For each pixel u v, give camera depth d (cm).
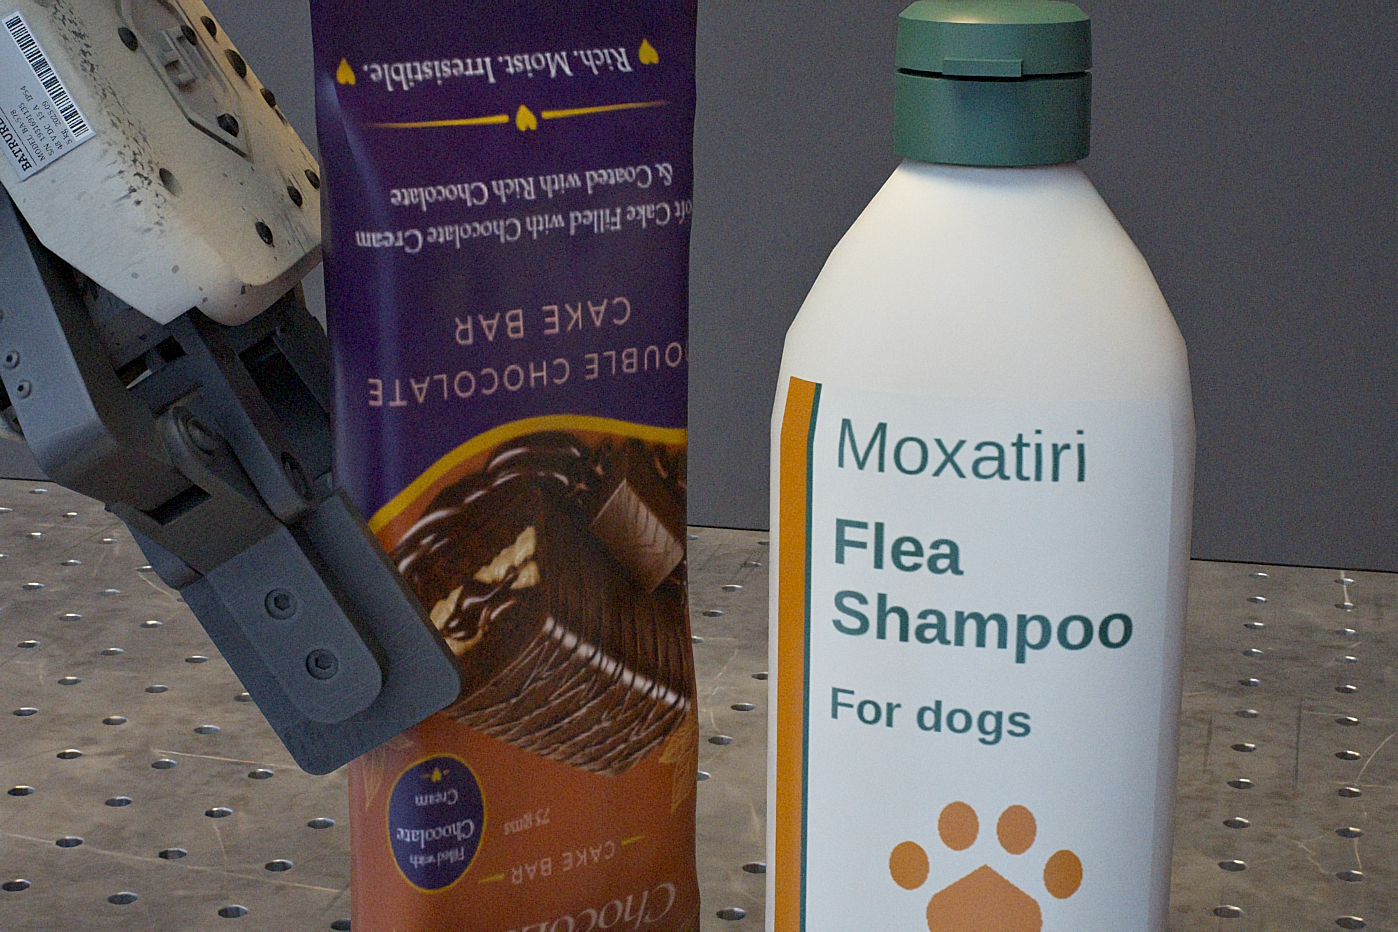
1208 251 75.7
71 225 37.5
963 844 41.5
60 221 37.5
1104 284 39.7
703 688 66.6
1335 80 73.6
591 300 43.3
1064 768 41.0
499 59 42.3
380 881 43.6
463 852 43.7
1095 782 41.1
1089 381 39.5
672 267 44.1
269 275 39.9
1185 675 67.6
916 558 40.5
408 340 41.3
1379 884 54.2
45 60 37.2
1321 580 76.0
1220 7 73.9
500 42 42.3
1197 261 75.8
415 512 42.0
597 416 43.8
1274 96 74.1
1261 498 77.1
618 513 44.6
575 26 43.2
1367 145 73.8
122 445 36.8
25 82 37.2
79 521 82.3
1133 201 75.9
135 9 41.2
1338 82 73.6
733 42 77.6
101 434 36.5
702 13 77.6
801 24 77.0
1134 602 40.5
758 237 78.9
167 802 58.8
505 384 42.5
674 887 47.0
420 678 41.8
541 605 43.8
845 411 40.4
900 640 40.9
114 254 37.6
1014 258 39.5
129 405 37.8
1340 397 75.8
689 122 44.3
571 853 45.1
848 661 41.4
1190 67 74.5
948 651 40.7
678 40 44.4
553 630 44.0
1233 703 65.4
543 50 42.8
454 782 43.3
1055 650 40.5
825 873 42.5
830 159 77.8
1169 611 41.0
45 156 37.3
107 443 36.6
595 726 44.9
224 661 68.7
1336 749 62.1
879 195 41.0
